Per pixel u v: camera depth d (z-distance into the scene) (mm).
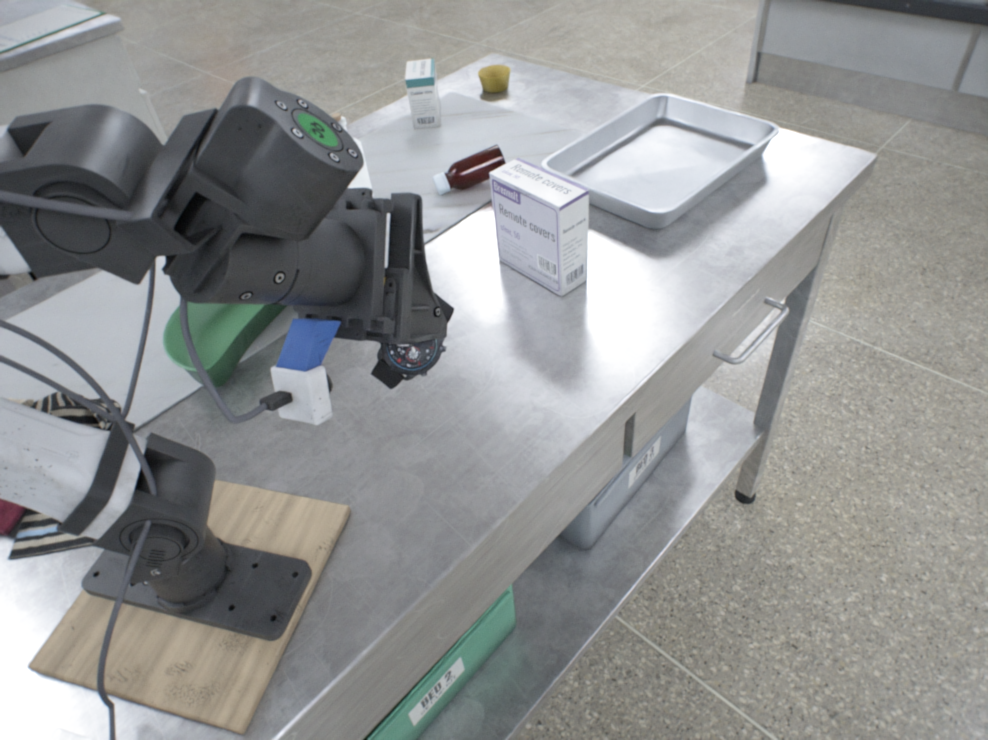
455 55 3833
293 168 336
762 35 3063
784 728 1285
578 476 784
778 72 3137
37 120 352
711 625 1435
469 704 1111
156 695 545
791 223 930
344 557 630
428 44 3995
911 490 1616
